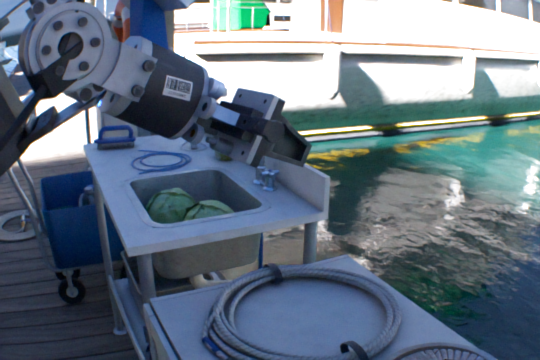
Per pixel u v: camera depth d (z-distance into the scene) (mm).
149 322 931
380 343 819
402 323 907
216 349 814
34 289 2336
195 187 1530
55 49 242
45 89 245
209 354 817
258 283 1025
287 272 1061
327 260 1159
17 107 278
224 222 1165
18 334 1921
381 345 817
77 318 2141
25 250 2747
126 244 1037
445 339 846
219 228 1132
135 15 300
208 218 1181
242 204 1396
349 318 930
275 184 1420
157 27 299
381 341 823
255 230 1158
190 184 1520
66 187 2435
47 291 2336
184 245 1084
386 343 823
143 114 301
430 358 761
